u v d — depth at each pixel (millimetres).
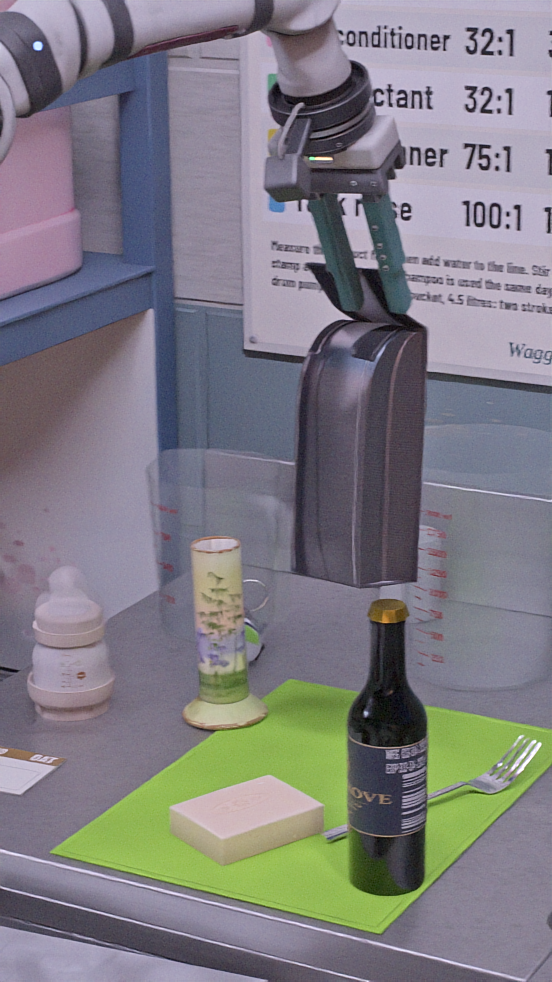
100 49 1333
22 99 1309
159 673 1917
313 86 1476
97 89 1998
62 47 1316
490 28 1916
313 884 1546
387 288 1586
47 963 1526
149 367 2123
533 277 1959
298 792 1634
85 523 2208
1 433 2227
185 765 1734
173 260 2123
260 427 2143
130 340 2125
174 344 2145
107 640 1991
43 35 1308
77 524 2213
